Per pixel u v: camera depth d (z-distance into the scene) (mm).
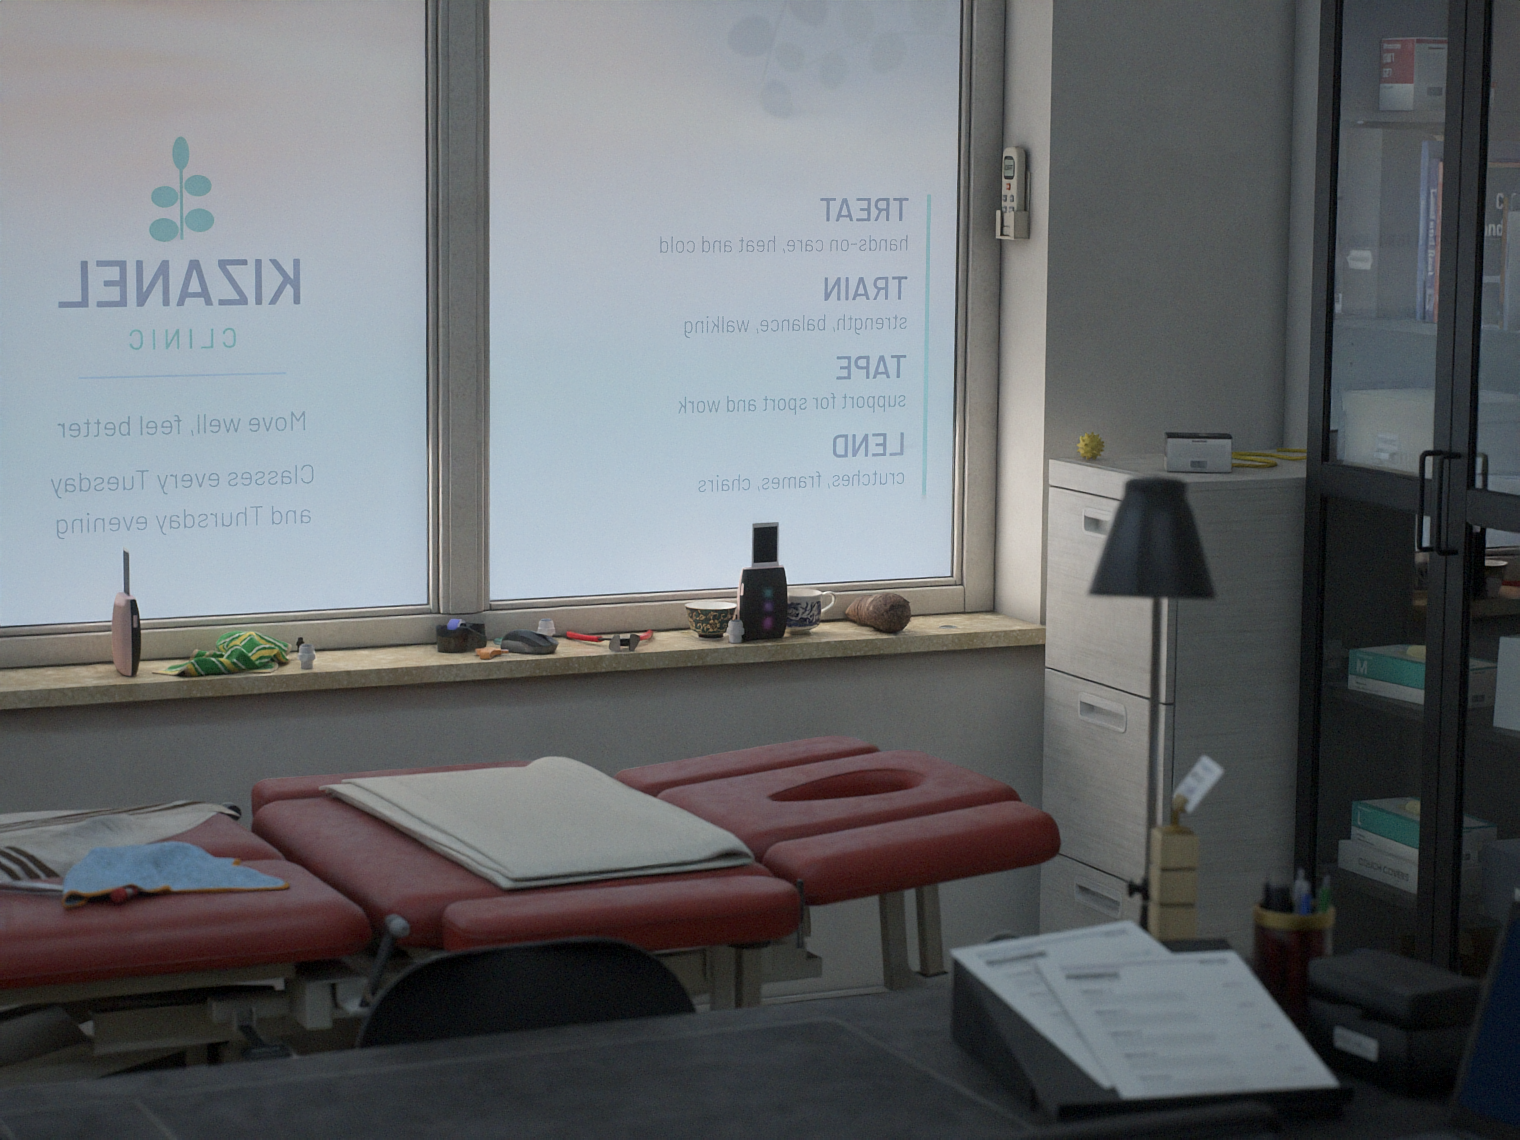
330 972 4400
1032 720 6195
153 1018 4435
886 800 4897
